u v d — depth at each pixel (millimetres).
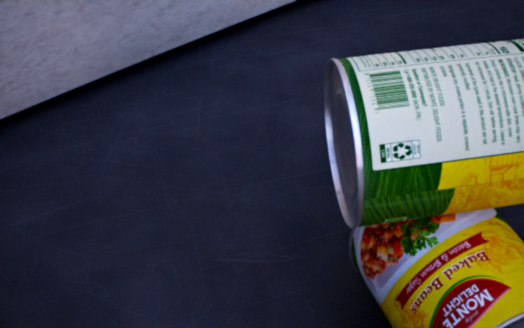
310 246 520
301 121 617
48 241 536
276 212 545
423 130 359
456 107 361
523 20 710
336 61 380
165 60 691
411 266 399
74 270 515
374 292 428
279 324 475
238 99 643
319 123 614
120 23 640
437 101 361
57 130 627
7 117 644
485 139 361
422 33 701
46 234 541
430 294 384
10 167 596
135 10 642
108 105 647
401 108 360
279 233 530
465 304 370
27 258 525
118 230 541
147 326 479
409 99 361
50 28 608
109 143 611
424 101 361
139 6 642
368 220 380
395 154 359
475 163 364
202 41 710
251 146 598
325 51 687
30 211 559
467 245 390
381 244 418
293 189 561
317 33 709
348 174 400
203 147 601
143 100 649
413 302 392
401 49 684
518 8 726
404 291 398
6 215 557
